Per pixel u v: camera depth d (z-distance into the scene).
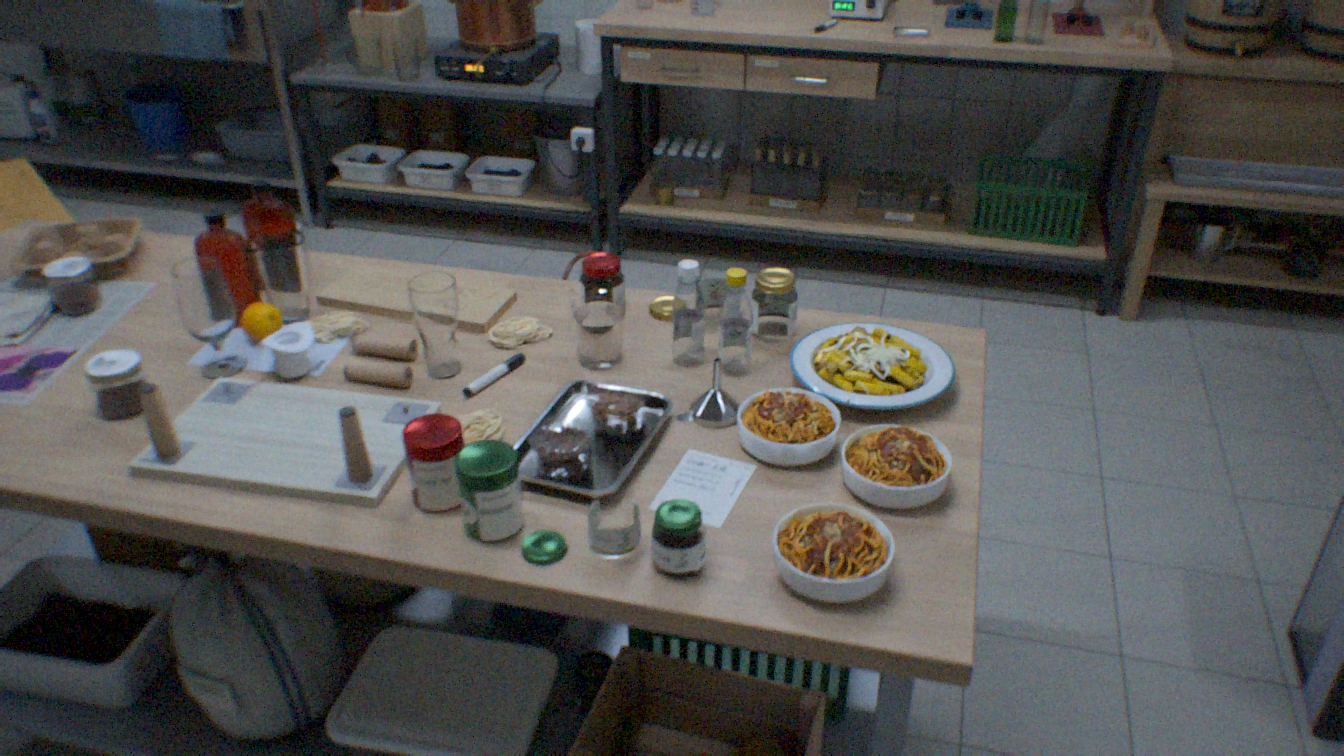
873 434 1.526
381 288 2.001
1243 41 3.398
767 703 1.839
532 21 3.921
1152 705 2.276
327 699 1.951
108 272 2.085
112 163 4.434
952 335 1.874
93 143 4.626
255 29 3.925
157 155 4.452
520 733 1.787
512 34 3.865
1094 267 3.603
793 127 4.279
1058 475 2.943
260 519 1.473
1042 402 3.245
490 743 1.770
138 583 2.147
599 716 1.797
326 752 1.921
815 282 3.914
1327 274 3.558
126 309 1.980
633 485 1.528
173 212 4.499
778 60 3.510
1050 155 4.078
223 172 4.330
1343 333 3.571
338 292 1.989
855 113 4.186
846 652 1.281
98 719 1.988
